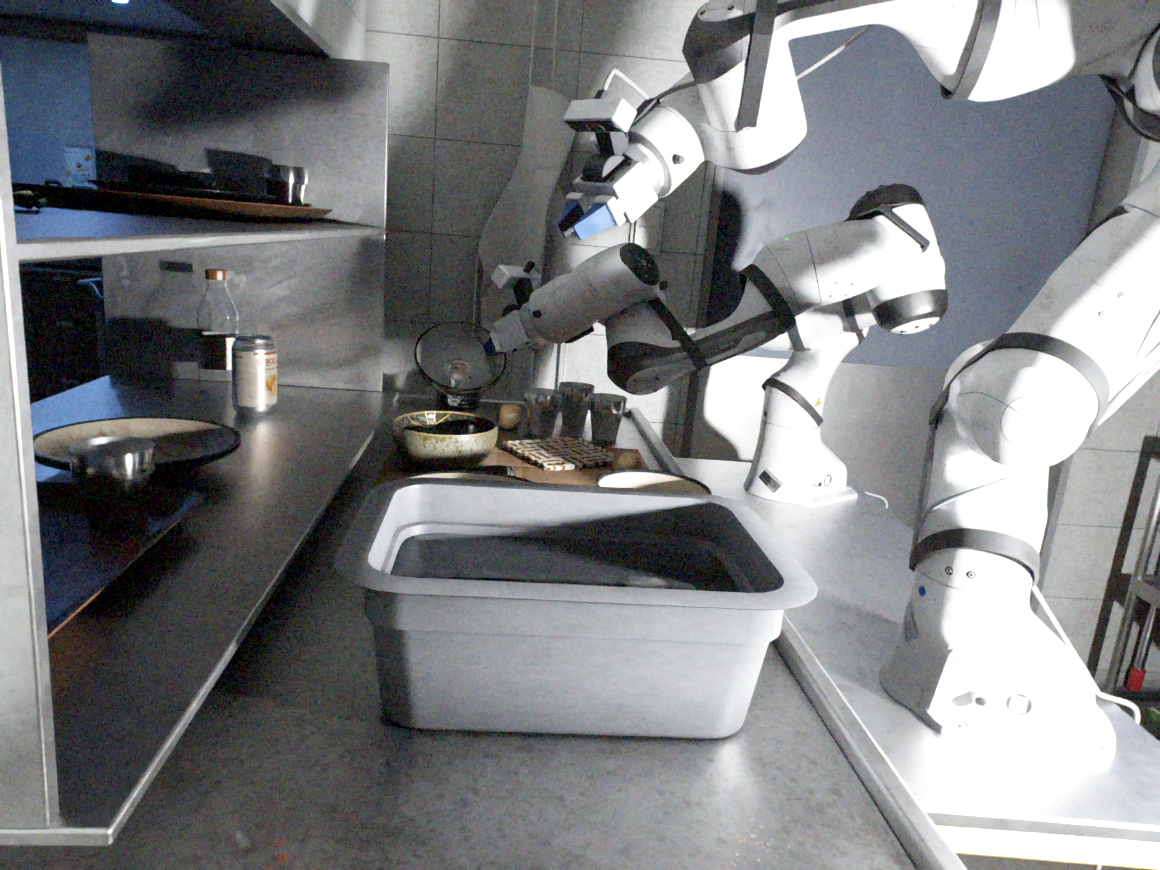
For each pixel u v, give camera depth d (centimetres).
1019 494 84.7
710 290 202.0
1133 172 191.0
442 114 179.1
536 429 153.0
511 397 183.6
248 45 137.0
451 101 178.6
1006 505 83.3
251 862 48.9
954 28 76.8
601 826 54.0
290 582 85.3
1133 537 214.2
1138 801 76.6
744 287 122.4
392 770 57.8
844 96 192.9
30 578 40.1
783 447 155.1
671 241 188.7
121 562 72.8
